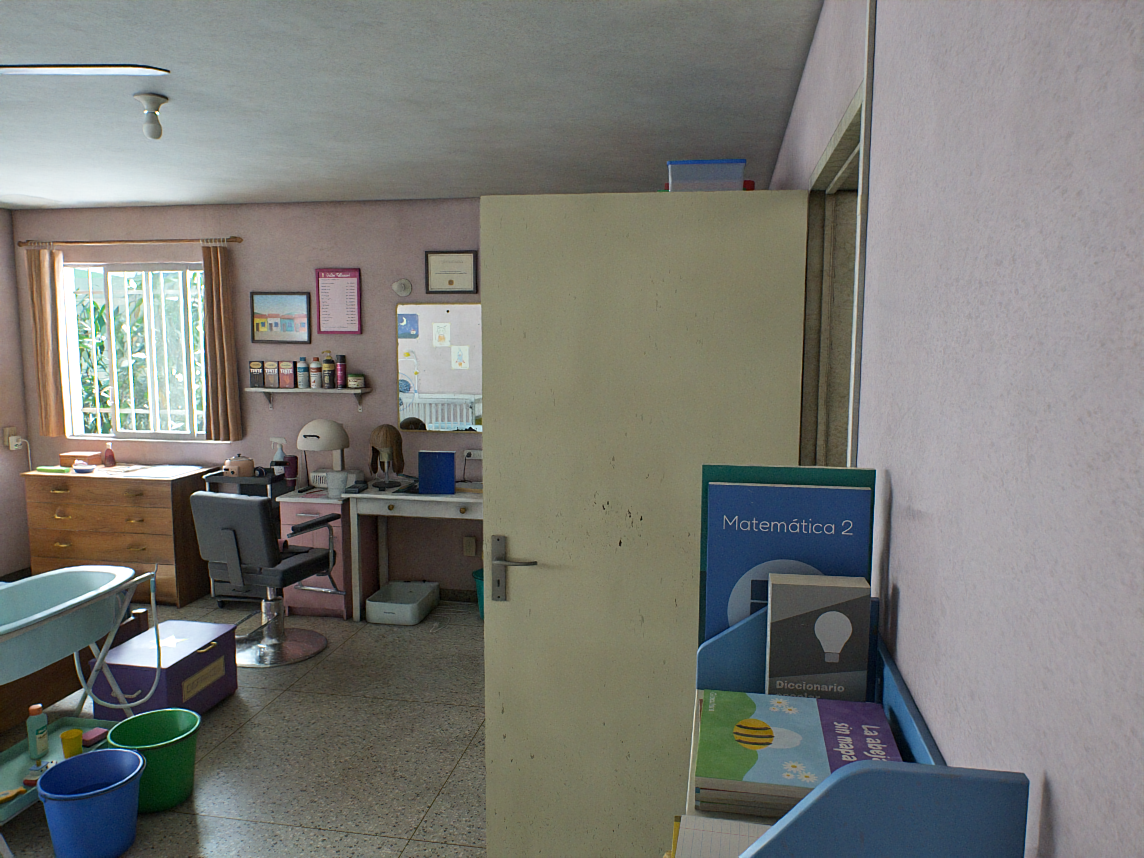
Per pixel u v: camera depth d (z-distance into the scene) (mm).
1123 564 440
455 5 2012
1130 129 444
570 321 2318
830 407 2284
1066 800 504
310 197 4958
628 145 3534
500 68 2498
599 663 2420
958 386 761
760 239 2221
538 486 2385
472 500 4635
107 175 4260
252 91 2747
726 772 810
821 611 1007
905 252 1003
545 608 2424
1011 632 607
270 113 3027
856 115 1452
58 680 3404
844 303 2247
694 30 2175
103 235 5403
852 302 2243
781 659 1020
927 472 868
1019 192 612
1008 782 532
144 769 2893
